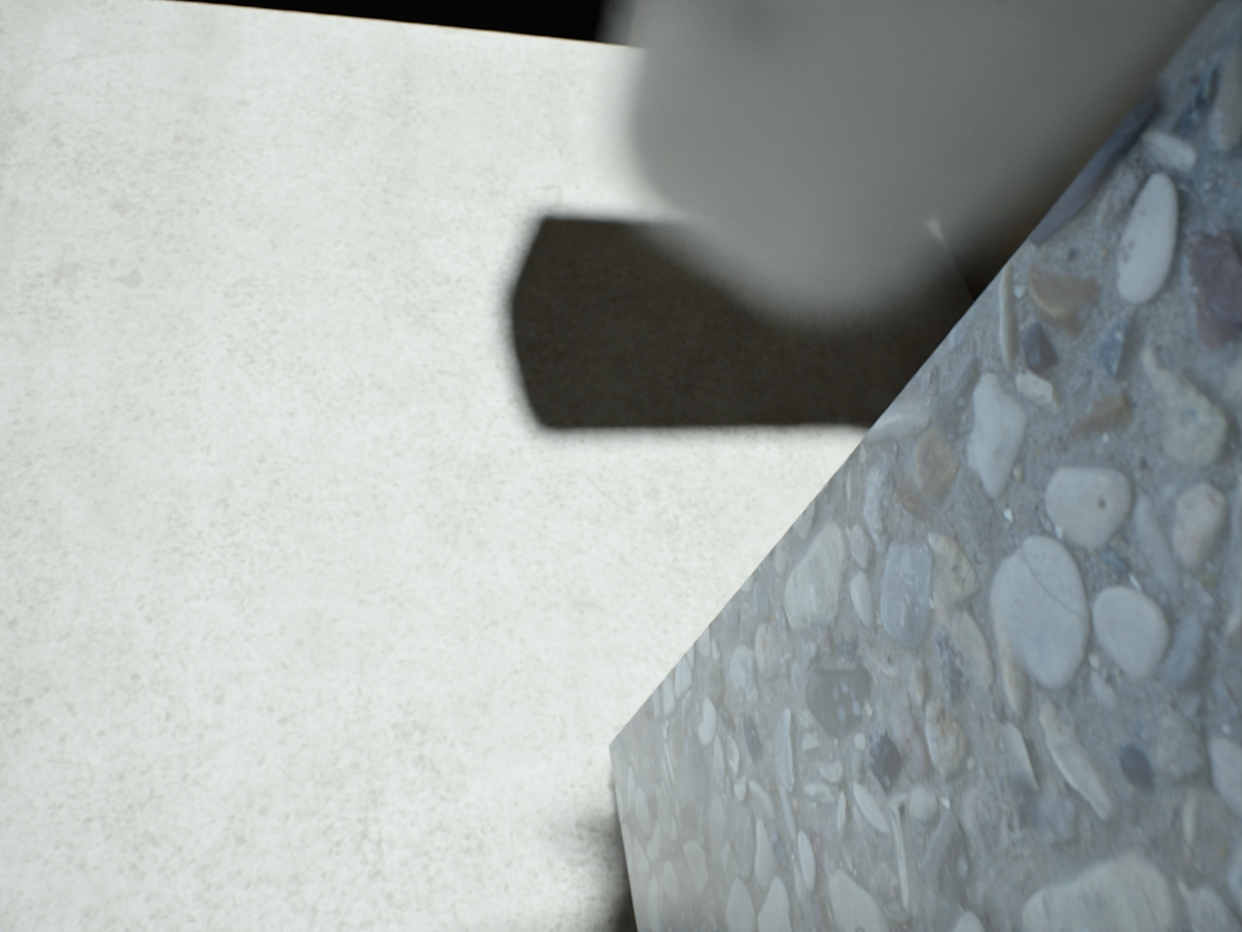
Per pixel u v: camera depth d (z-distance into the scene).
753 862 0.446
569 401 1.177
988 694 0.278
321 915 0.812
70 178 1.175
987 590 0.278
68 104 1.241
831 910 0.373
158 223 1.171
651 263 1.344
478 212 1.315
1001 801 0.273
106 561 0.931
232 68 1.353
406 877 0.845
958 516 0.290
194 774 0.847
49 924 0.758
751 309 1.343
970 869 0.287
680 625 1.049
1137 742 0.224
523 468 1.109
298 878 0.823
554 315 1.247
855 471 0.350
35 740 0.829
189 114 1.284
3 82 1.234
